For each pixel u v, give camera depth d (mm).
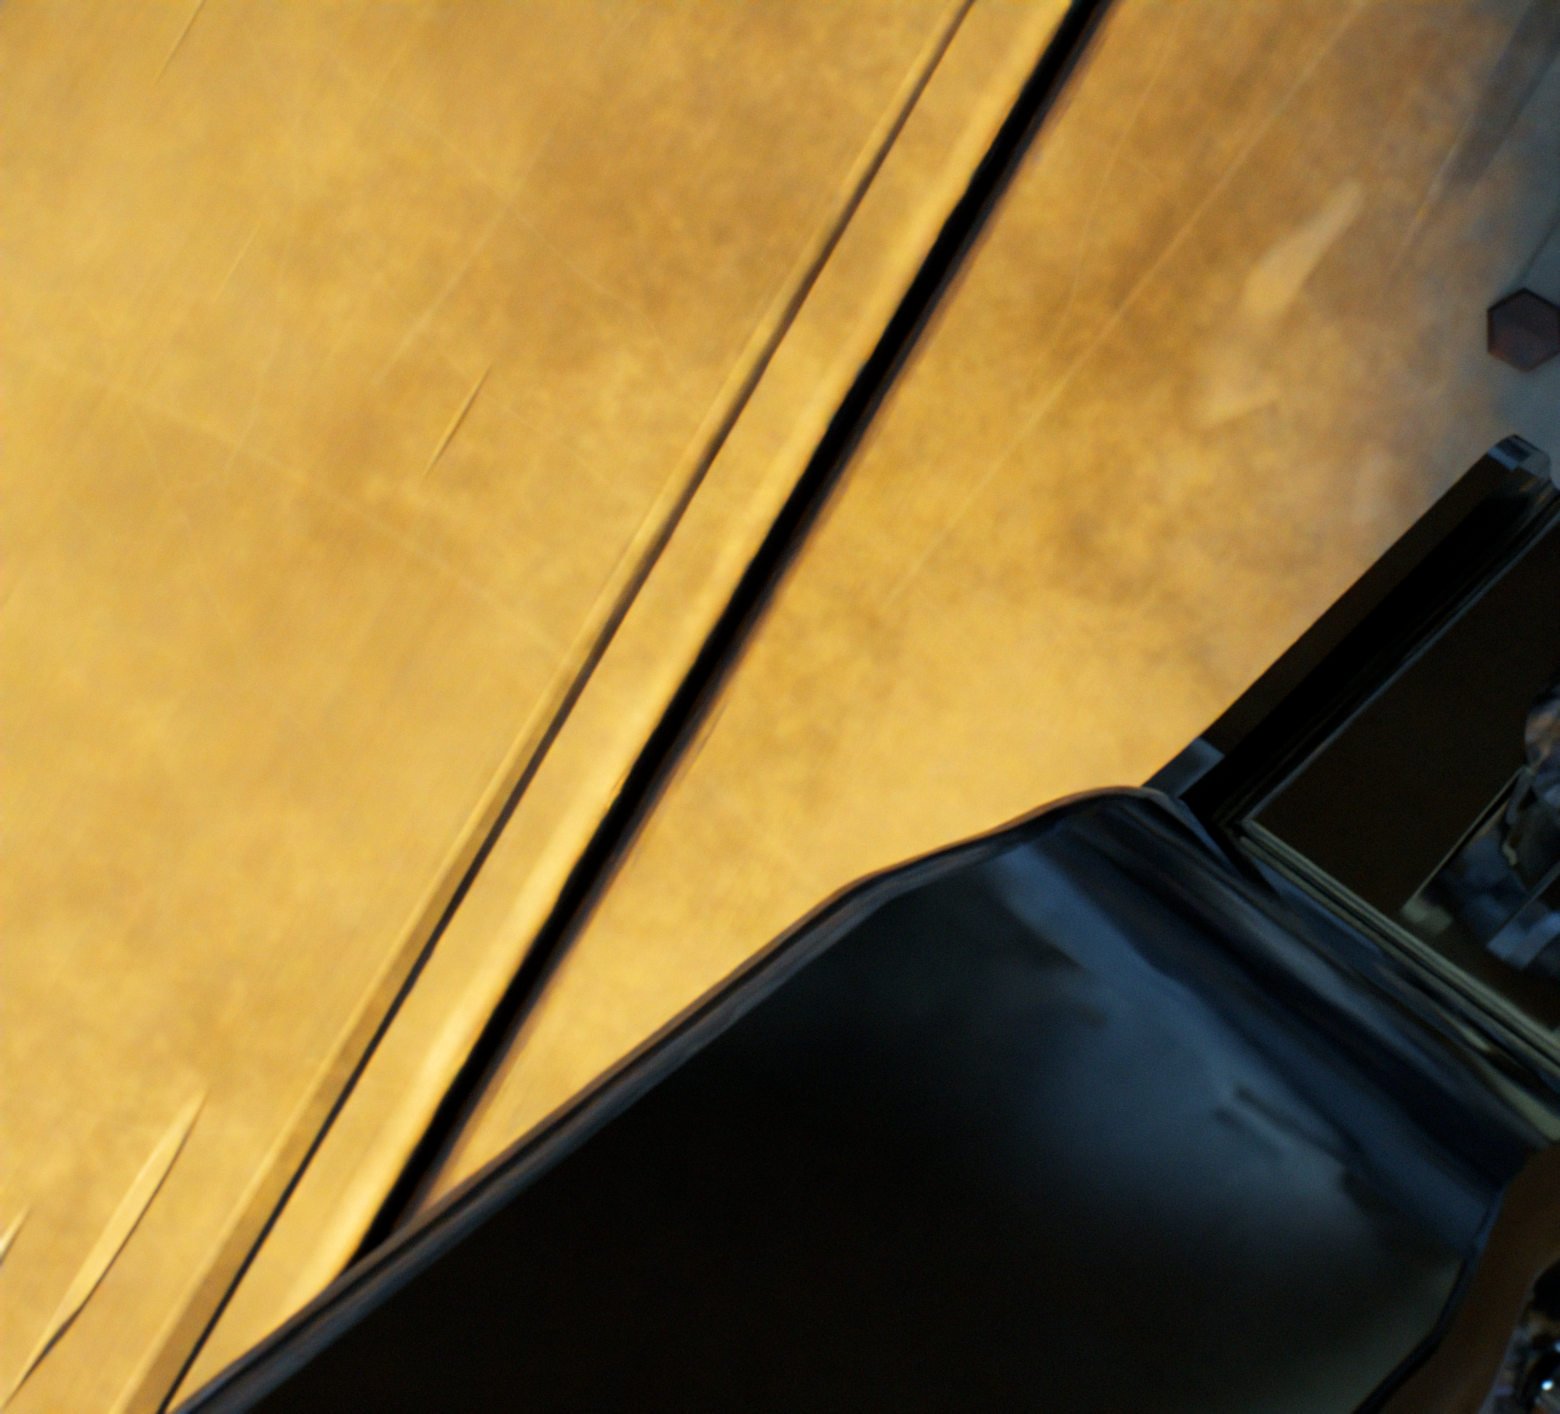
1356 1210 122
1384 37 318
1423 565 157
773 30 317
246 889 314
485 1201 117
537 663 315
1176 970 128
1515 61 318
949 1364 116
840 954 126
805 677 315
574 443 315
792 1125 121
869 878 129
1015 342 316
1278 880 137
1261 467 316
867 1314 117
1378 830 150
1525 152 317
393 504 315
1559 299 317
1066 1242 120
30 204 316
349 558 315
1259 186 317
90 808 314
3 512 315
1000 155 331
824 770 315
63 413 315
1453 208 317
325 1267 313
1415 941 147
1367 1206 123
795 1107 122
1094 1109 124
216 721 314
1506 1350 122
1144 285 317
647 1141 120
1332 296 317
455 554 315
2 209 316
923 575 315
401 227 316
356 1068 313
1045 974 127
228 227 316
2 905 313
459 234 316
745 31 317
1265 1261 121
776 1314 116
